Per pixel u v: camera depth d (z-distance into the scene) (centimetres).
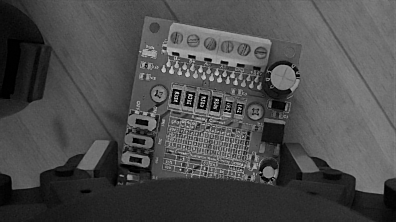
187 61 18.6
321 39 20.1
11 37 17.7
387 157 20.4
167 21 18.5
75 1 20.4
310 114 20.4
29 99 17.8
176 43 17.6
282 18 20.1
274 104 18.3
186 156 18.8
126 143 18.4
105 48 20.5
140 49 18.6
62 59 20.6
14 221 14.0
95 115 20.7
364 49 20.1
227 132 18.7
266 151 18.7
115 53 20.5
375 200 14.7
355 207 14.2
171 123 18.8
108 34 20.4
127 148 18.9
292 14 20.1
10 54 19.9
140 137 18.4
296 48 18.4
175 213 5.1
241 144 18.7
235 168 18.8
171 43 17.4
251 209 5.3
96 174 15.6
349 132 20.4
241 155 18.7
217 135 18.7
